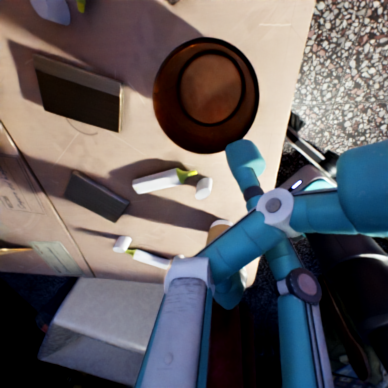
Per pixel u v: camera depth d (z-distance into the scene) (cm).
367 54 75.1
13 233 42.5
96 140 27.3
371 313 41.3
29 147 29.3
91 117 24.5
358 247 50.5
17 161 31.0
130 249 40.6
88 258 44.5
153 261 39.3
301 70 80.1
